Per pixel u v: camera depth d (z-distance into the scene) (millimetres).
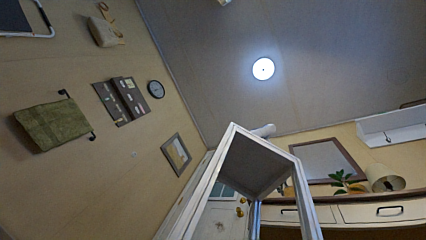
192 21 1858
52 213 814
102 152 1172
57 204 848
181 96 2382
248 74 1895
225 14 1689
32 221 725
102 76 1329
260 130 1096
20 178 733
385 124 1235
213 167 440
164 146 1757
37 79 906
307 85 1694
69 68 1099
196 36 1925
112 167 1210
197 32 1897
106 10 1447
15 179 713
